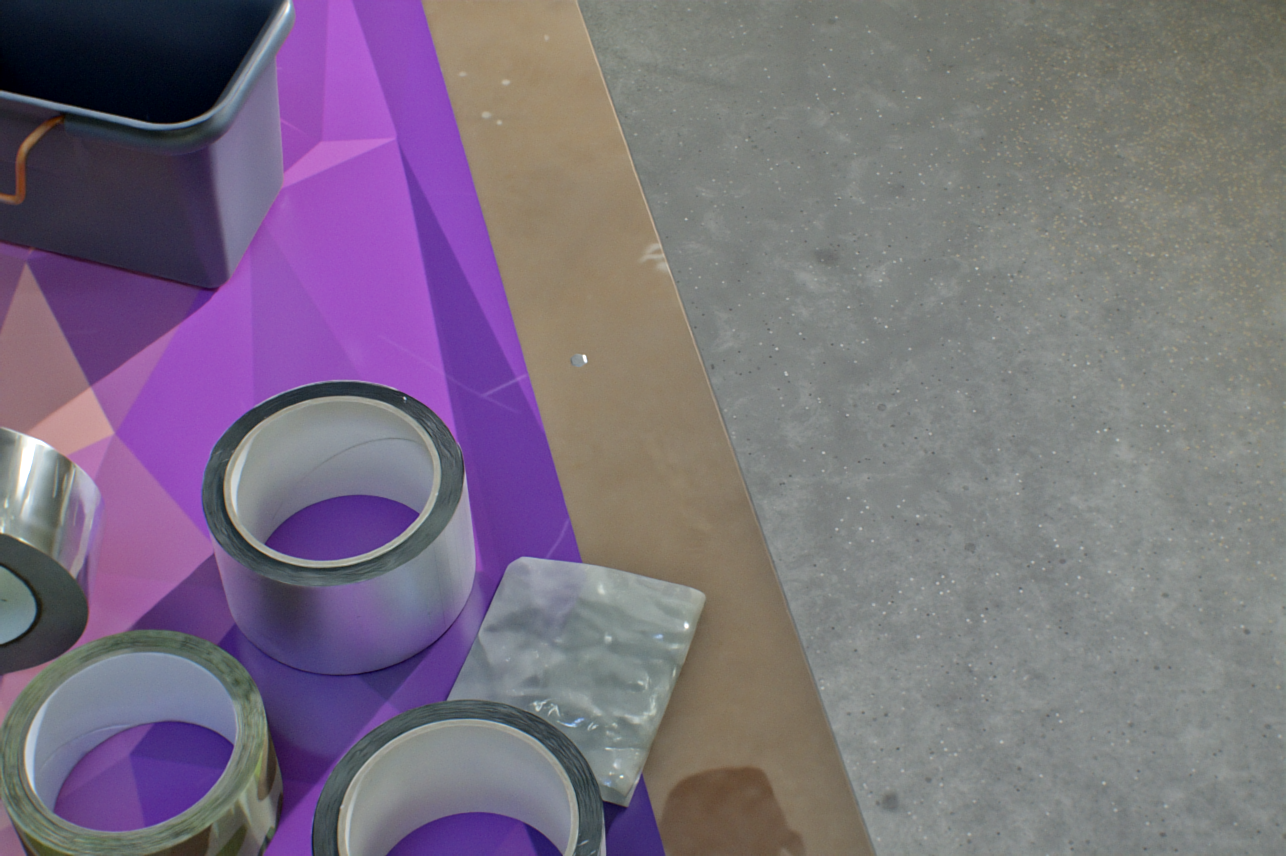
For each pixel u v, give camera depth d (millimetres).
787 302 2258
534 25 1324
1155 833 1901
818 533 2087
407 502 1110
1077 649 2009
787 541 2082
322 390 1066
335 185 1244
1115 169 2363
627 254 1215
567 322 1186
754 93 2438
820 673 1996
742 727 1038
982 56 2468
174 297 1196
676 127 2408
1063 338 2226
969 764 1941
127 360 1170
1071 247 2298
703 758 1029
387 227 1225
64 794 1019
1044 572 2059
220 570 1045
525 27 1323
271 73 1165
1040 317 2242
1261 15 2499
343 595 1005
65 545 996
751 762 1027
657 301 1195
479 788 995
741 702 1046
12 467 991
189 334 1180
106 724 1028
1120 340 2223
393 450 1081
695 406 1152
